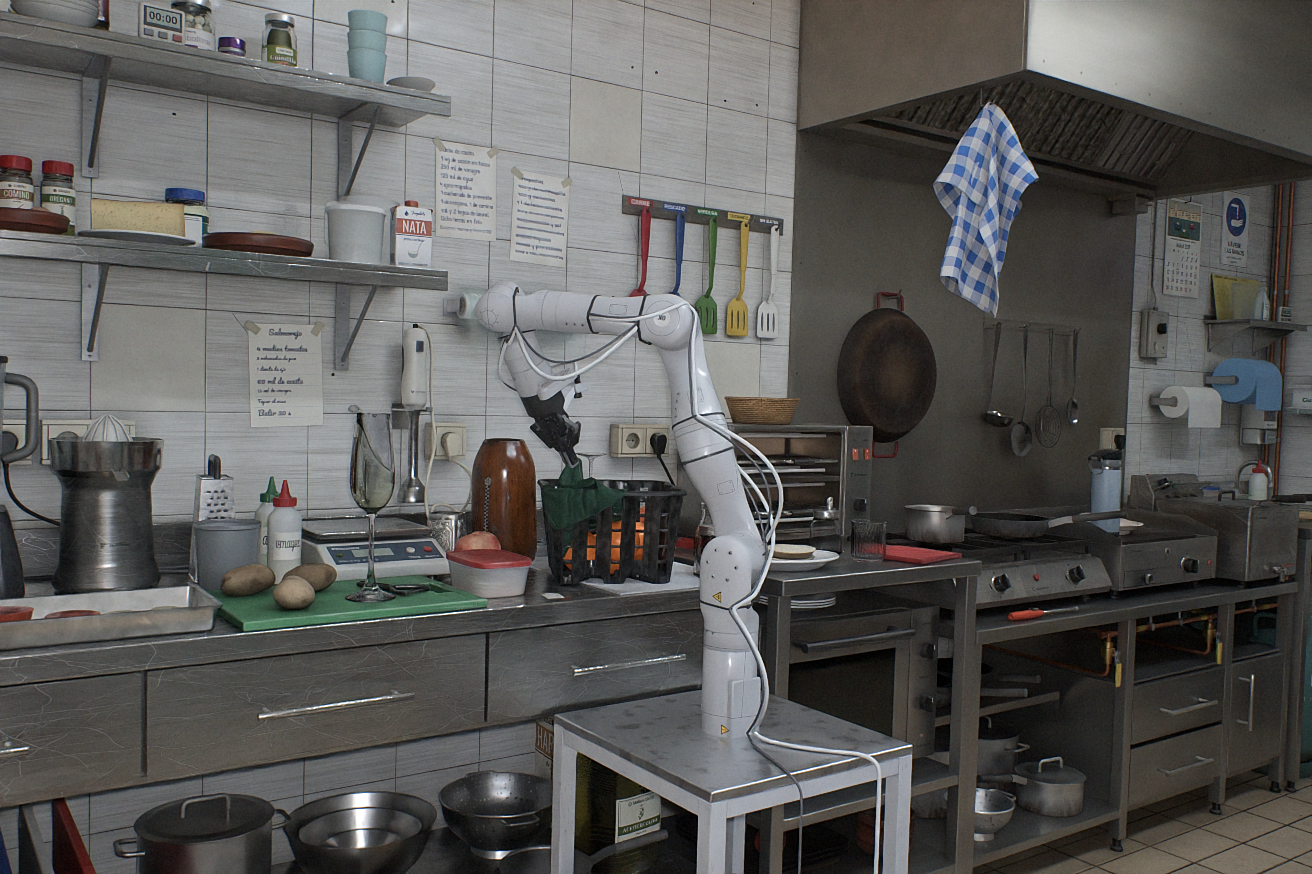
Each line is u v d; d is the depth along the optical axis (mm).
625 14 2703
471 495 2325
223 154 2188
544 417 2065
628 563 2110
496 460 2277
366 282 2092
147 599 1731
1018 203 2584
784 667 2255
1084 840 3102
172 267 1896
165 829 2000
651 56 2754
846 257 3168
